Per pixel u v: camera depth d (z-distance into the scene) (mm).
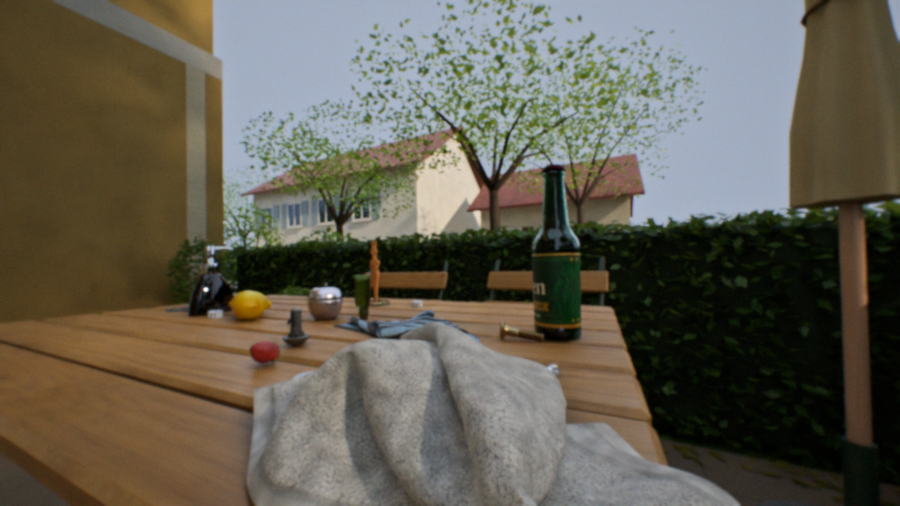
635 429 184
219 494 138
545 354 337
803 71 847
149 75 2595
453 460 125
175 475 151
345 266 2369
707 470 1239
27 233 2031
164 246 2656
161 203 2645
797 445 1297
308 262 2583
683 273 1472
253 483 135
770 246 1337
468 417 117
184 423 202
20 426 202
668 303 1498
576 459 140
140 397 245
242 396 245
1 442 202
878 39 753
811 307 1281
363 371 152
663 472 124
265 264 2856
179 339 444
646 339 1537
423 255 2114
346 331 475
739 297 1382
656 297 1520
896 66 735
